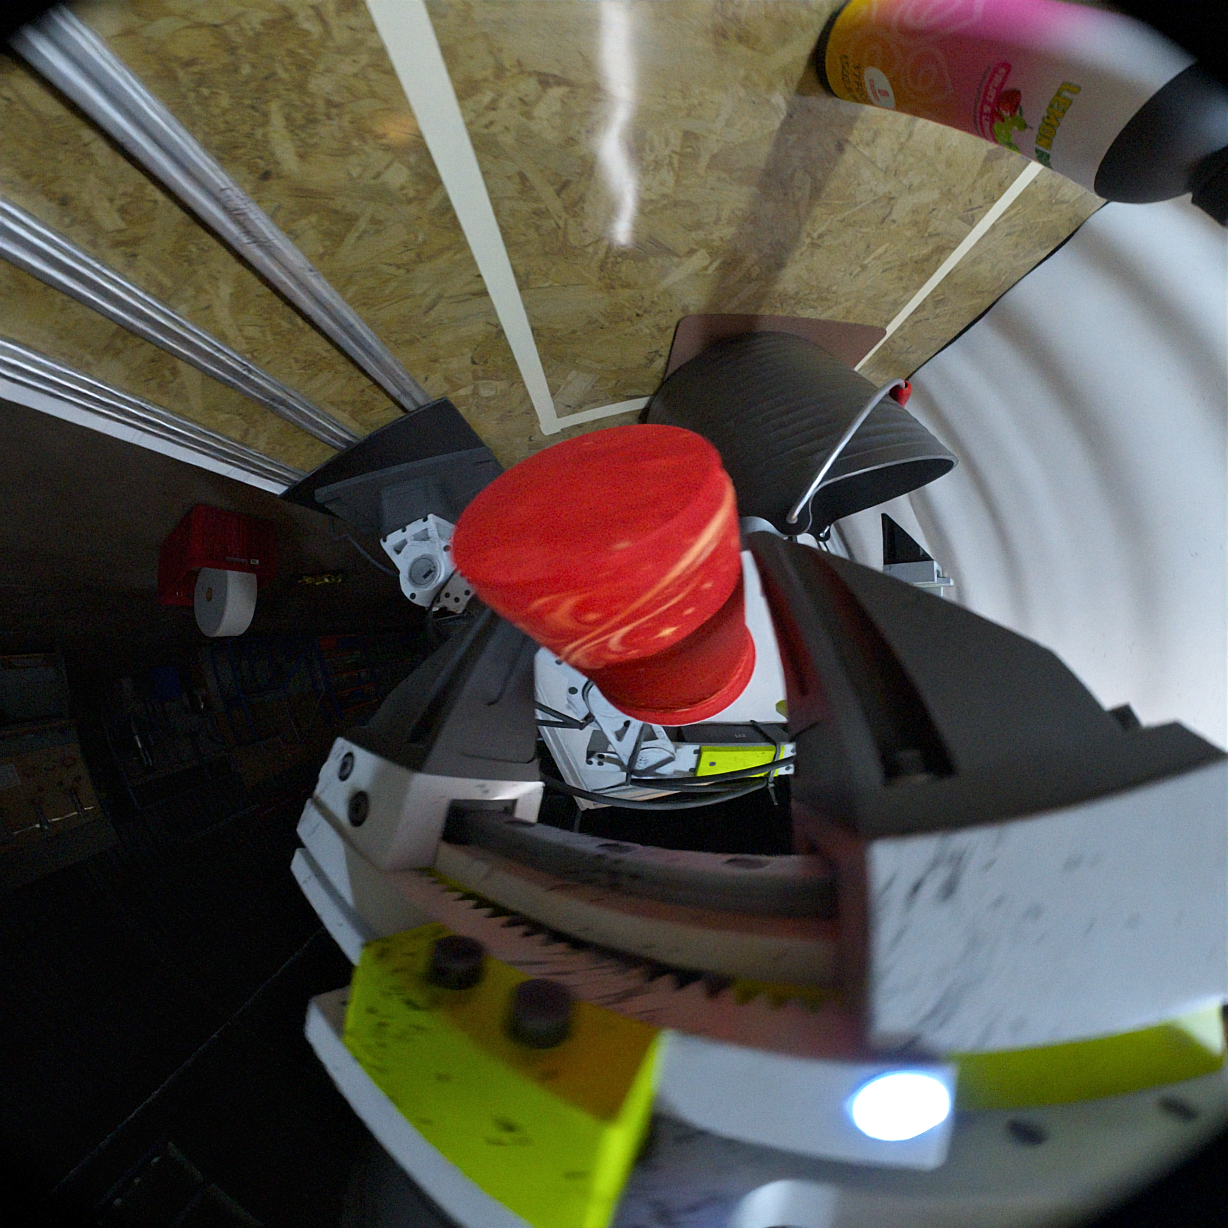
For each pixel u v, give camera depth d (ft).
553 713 0.755
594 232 0.248
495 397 0.713
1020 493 0.540
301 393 0.420
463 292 0.338
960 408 0.609
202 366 0.202
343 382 0.452
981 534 0.803
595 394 0.812
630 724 0.730
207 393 0.274
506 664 0.219
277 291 0.178
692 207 0.190
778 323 0.512
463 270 0.286
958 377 0.530
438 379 0.569
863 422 0.419
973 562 0.885
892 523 0.563
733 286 0.395
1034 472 0.452
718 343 0.608
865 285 0.320
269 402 0.365
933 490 0.958
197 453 0.388
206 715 8.142
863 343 0.556
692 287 0.404
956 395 0.589
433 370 0.533
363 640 14.165
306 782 12.921
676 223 0.230
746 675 0.336
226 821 6.209
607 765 0.758
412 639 19.052
